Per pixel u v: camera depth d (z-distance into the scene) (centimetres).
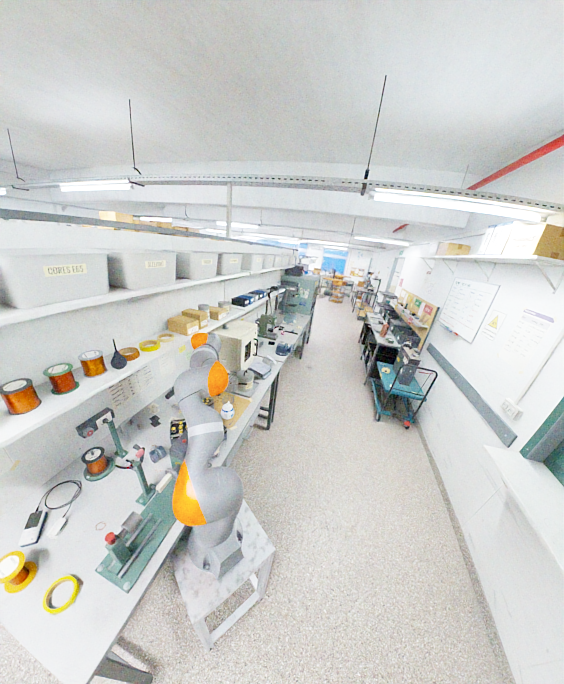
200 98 168.1
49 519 72.5
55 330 79.6
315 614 113.1
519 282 156.2
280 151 256.8
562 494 98.4
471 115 141.9
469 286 222.4
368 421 274.8
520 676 81.0
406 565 138.3
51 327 78.0
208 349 105.5
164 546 72.3
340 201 284.5
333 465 210.2
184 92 161.3
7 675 73.3
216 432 76.8
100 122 213.1
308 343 491.8
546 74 95.1
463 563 139.5
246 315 257.1
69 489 83.8
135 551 67.5
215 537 72.2
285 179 158.5
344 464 212.5
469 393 186.7
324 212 299.2
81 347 90.7
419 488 194.3
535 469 113.4
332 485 190.7
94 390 79.1
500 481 134.2
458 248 234.4
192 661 90.7
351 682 88.5
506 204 125.6
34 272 53.6
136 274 85.0
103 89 158.6
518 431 131.0
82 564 63.1
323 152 245.1
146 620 101.7
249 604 106.4
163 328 137.4
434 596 122.3
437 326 279.2
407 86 128.6
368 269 1225.5
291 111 175.3
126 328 111.1
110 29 104.2
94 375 86.1
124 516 78.8
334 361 423.0
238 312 194.1
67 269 61.1
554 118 122.5
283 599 118.3
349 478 198.7
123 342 111.1
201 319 144.9
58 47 114.6
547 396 117.0
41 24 98.2
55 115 197.3
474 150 185.3
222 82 147.5
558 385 111.7
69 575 59.8
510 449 133.5
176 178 180.8
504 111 129.8
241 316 248.2
